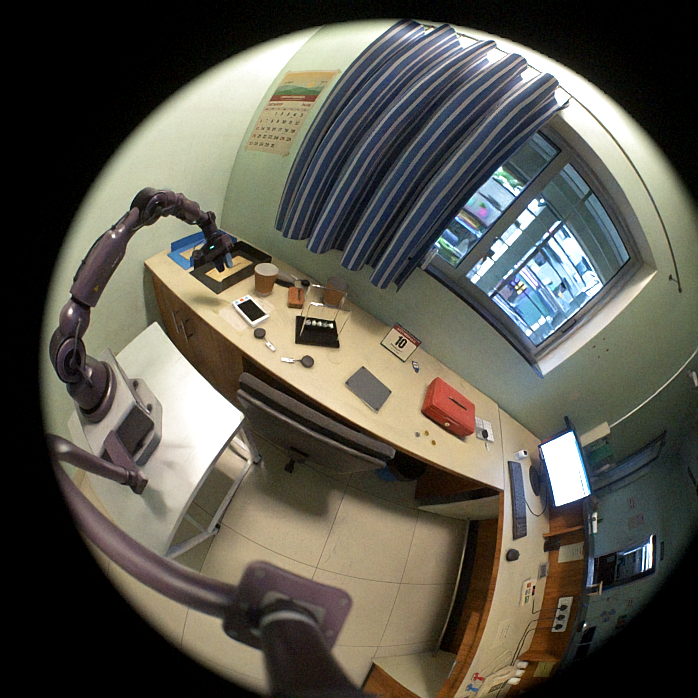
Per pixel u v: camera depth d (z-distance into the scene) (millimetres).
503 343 896
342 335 798
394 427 676
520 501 745
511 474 839
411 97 196
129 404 148
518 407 1146
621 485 1829
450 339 970
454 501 1444
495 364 989
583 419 1041
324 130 327
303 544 779
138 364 272
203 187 424
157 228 331
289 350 626
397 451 1348
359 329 874
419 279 811
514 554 516
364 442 444
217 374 785
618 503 1699
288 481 969
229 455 851
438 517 1286
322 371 653
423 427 744
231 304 579
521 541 615
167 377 335
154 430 231
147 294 487
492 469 806
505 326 952
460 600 784
